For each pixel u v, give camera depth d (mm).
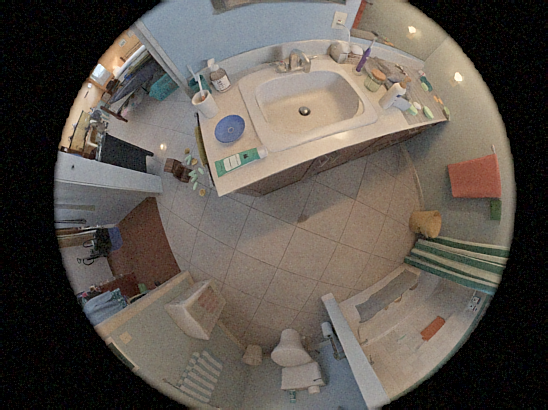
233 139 444
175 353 394
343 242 1291
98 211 640
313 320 1252
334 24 266
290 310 1260
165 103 1359
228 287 1269
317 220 1299
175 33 125
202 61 330
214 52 314
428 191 1112
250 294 1267
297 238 1293
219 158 451
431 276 1029
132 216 1292
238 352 1053
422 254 997
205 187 1309
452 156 636
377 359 561
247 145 452
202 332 664
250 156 416
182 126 1338
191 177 1313
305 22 263
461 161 536
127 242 1274
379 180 1315
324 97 601
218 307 1074
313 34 340
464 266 386
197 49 258
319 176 1315
